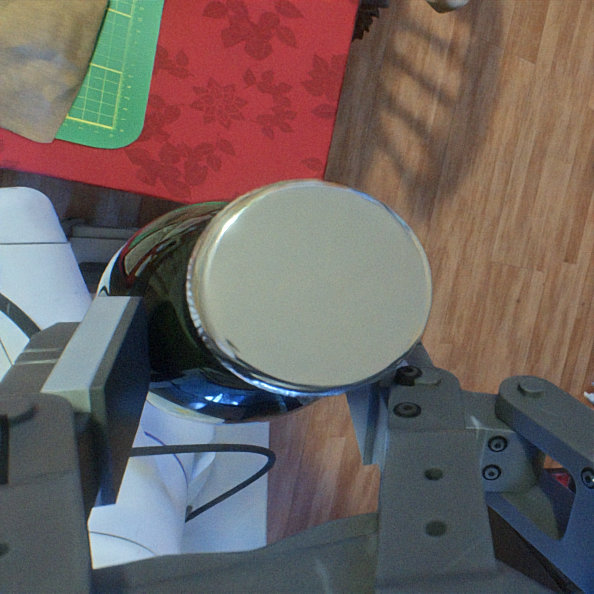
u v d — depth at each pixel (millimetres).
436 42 1317
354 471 1425
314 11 544
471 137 1415
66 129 459
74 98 456
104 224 1043
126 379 91
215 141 520
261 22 521
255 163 542
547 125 1532
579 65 1550
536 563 1266
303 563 58
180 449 395
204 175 521
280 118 546
